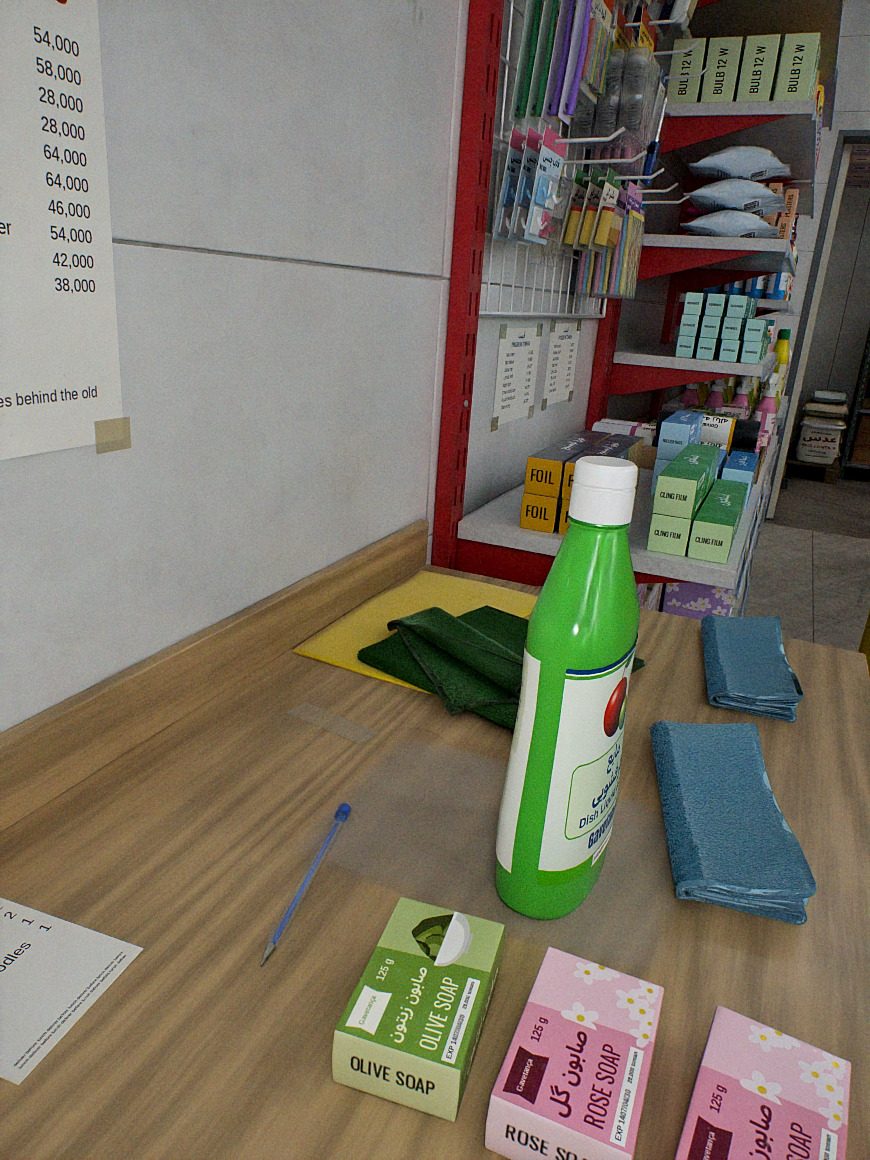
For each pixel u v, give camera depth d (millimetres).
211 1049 380
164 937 442
